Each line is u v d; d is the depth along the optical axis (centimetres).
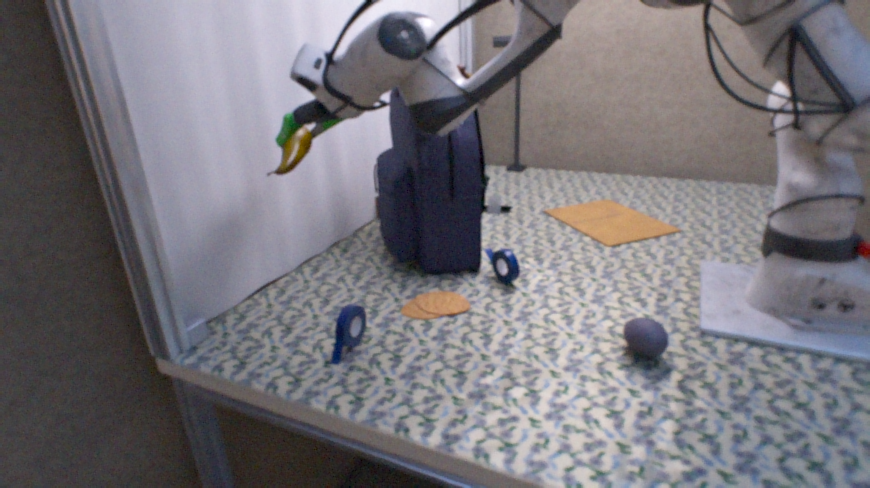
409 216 105.7
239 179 98.0
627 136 175.4
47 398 80.0
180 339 84.3
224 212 94.9
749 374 74.3
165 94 81.2
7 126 70.9
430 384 75.2
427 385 75.0
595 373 76.0
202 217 90.4
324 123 93.8
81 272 82.4
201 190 89.4
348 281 107.6
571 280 103.7
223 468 95.4
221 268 95.5
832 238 79.3
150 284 78.1
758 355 78.3
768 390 70.9
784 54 71.6
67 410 83.0
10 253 73.0
